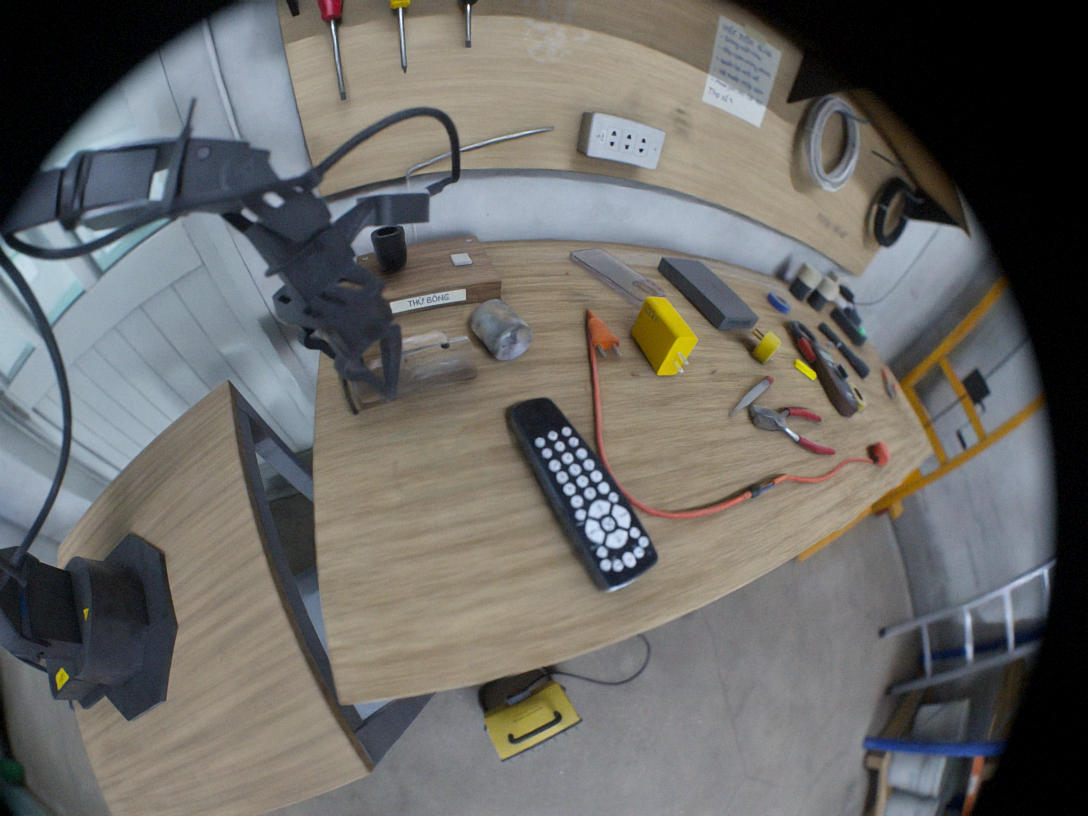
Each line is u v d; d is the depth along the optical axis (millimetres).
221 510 261
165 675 194
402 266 332
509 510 261
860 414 343
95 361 346
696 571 245
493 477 271
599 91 180
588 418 295
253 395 701
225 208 94
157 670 192
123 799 125
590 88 177
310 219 129
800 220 319
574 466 249
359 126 196
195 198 67
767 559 249
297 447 964
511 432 287
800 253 416
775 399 325
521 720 683
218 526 255
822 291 415
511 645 225
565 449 256
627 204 374
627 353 330
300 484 545
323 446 280
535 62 144
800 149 166
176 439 292
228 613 228
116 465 641
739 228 392
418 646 223
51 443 382
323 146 206
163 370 493
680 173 293
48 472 379
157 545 245
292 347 508
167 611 214
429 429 286
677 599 237
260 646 220
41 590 100
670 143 244
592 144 245
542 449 256
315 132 183
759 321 394
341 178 257
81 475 525
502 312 282
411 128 218
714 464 283
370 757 210
